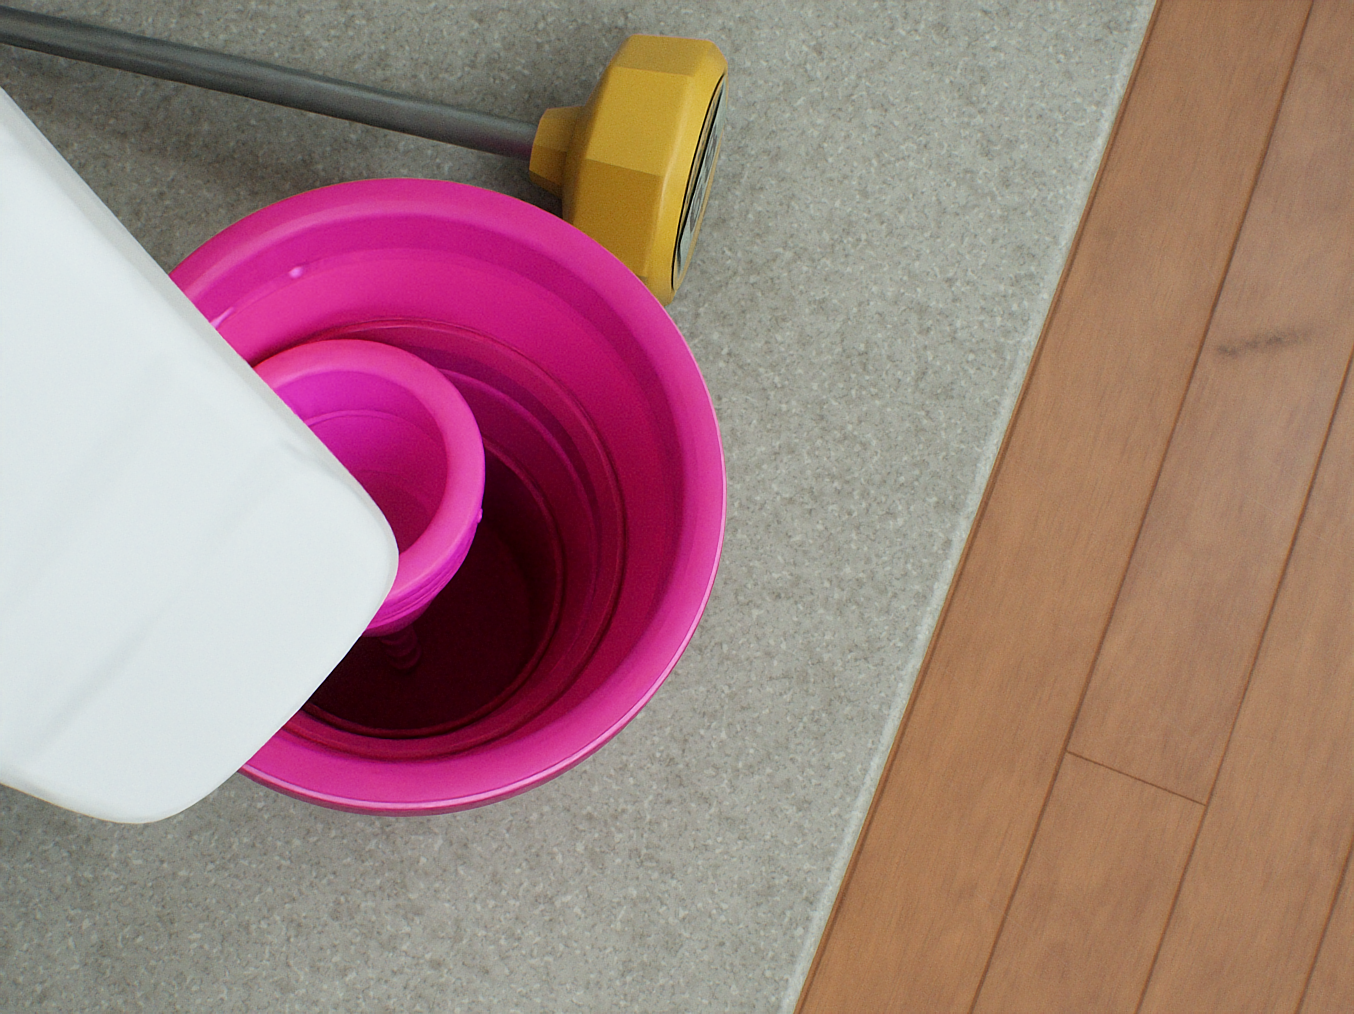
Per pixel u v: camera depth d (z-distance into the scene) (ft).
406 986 1.511
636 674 1.253
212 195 1.606
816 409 1.607
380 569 0.860
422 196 1.297
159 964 1.502
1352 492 4.756
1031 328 1.631
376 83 1.631
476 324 1.384
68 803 0.842
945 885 4.537
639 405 1.339
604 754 1.550
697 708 1.561
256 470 0.809
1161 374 4.775
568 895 1.530
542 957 1.521
